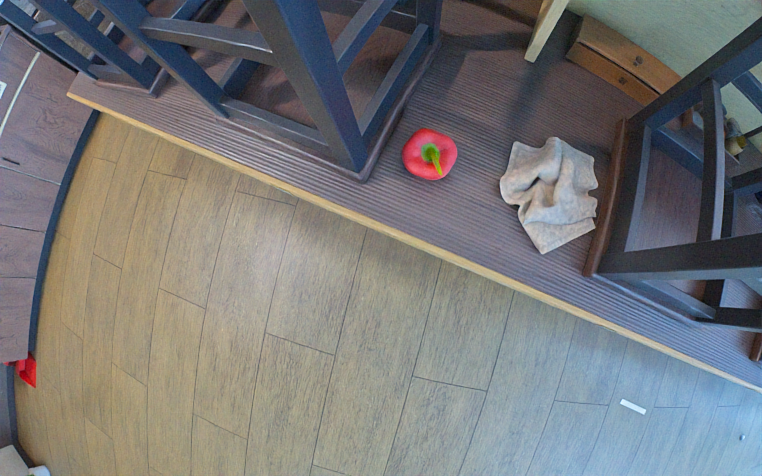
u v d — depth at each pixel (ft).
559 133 1.655
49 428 3.493
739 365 1.457
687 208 1.488
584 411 3.666
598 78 1.705
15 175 2.690
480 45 1.727
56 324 3.810
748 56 0.618
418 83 1.646
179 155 4.147
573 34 1.674
